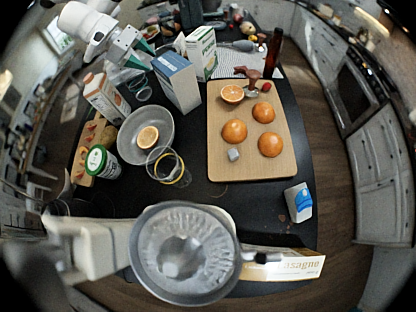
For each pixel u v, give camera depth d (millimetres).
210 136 423
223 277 163
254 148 400
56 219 82
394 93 504
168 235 191
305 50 1721
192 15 597
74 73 2723
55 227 70
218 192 390
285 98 479
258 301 864
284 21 1794
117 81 589
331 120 1434
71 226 92
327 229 1035
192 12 577
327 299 687
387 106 536
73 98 2148
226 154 401
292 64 1815
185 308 882
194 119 473
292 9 1484
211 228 191
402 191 379
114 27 203
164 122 455
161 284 161
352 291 603
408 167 337
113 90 392
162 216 201
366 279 594
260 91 468
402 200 360
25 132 910
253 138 410
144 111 436
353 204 1062
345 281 722
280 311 767
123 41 232
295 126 437
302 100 1558
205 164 419
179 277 126
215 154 403
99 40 178
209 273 176
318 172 1248
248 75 383
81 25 137
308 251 261
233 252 176
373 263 638
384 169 637
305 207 302
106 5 160
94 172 320
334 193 1149
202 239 187
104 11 175
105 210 390
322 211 1110
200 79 518
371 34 498
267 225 347
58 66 2149
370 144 829
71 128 1805
